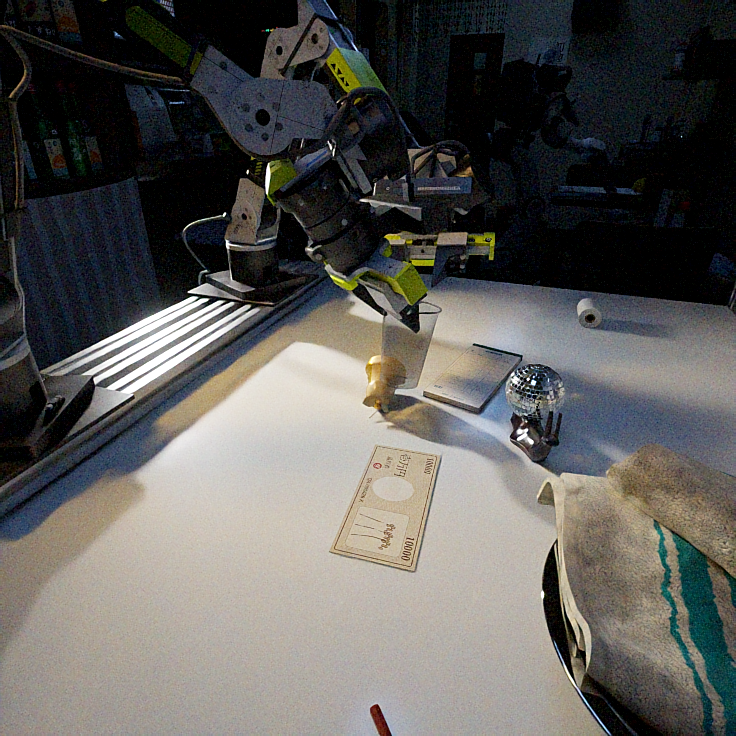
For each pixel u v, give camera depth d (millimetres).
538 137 4879
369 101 409
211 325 795
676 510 302
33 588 385
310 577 394
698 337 818
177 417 603
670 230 1466
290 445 552
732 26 3263
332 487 490
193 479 500
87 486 491
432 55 6200
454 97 6328
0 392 465
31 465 456
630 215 2169
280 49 691
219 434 571
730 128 2971
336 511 460
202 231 2050
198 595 380
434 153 632
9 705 309
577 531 317
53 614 365
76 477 503
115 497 477
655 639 263
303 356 755
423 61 6265
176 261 2269
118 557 412
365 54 3823
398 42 4666
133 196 1671
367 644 344
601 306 950
